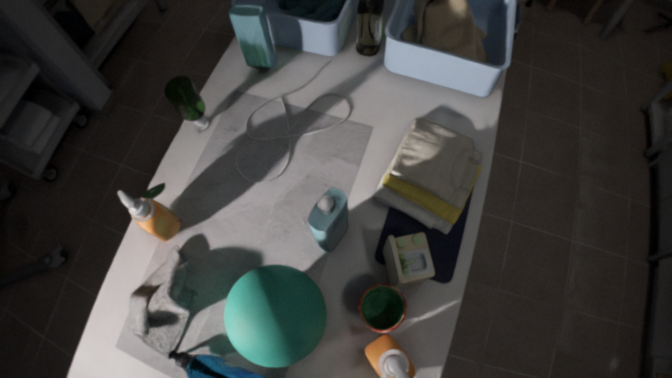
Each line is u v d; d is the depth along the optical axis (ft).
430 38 2.856
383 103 2.859
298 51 3.082
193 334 2.250
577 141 5.638
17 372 4.410
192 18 6.884
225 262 2.426
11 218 5.375
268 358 1.762
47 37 4.291
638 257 4.871
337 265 2.405
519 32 6.545
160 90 6.220
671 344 3.718
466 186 2.539
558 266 4.896
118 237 5.222
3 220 5.364
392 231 2.470
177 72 6.357
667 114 5.283
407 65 2.823
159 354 2.199
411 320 2.262
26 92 5.769
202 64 6.399
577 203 5.238
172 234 2.367
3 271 5.015
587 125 5.751
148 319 2.270
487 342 4.565
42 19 4.106
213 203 2.584
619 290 4.707
